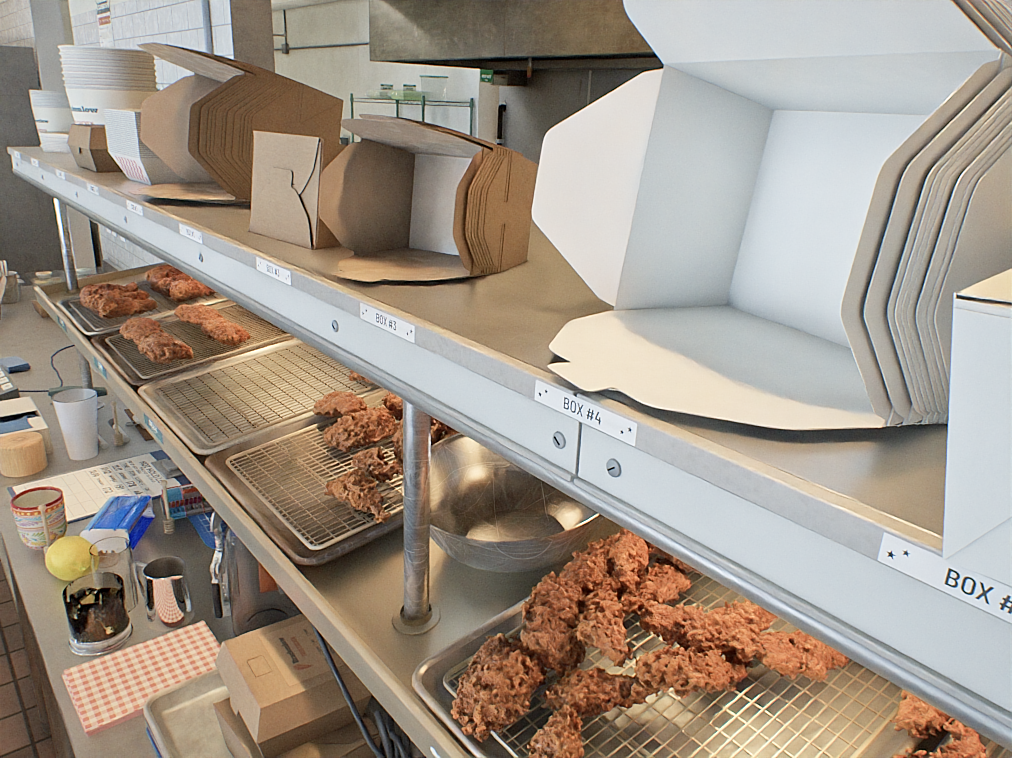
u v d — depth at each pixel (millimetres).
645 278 544
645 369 423
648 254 539
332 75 8141
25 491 1419
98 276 2016
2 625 2708
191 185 1133
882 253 302
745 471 329
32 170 1649
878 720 626
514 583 818
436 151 696
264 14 2165
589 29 3100
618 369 421
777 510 319
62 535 1423
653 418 375
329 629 756
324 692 890
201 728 1004
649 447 370
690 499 363
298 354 1451
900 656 292
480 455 954
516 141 5064
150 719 988
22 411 1851
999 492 243
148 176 1184
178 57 1018
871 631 302
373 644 750
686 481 363
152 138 1128
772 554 333
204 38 2232
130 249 3435
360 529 892
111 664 1130
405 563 750
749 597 345
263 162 804
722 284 566
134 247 3373
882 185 291
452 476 935
